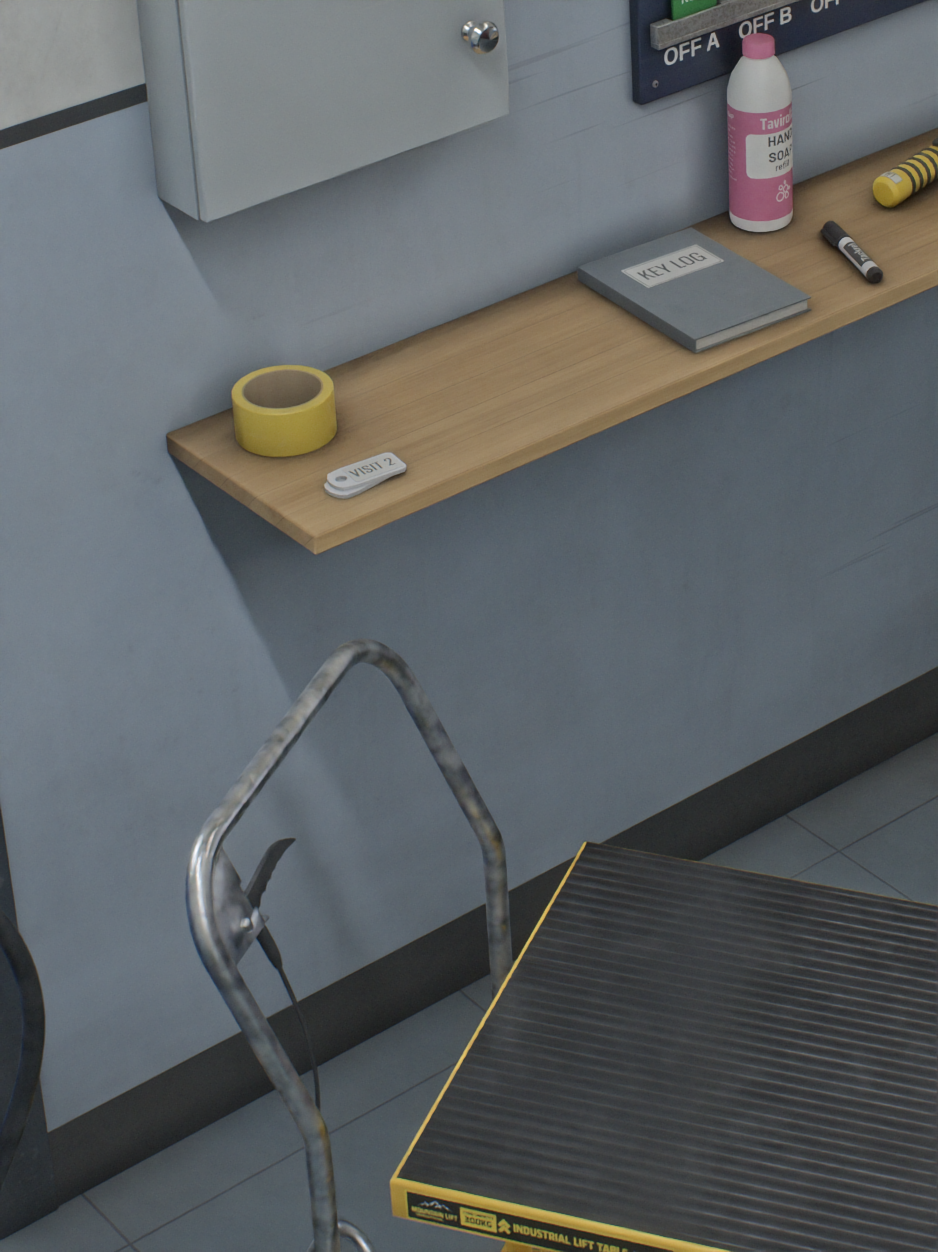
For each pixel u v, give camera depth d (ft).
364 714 11.474
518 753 12.048
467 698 11.780
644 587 12.191
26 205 9.855
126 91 9.950
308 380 10.498
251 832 11.311
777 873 12.833
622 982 9.053
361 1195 11.302
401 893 11.894
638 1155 8.433
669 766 12.621
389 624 11.407
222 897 8.456
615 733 12.357
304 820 11.456
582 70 11.130
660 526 12.137
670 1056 8.771
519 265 11.241
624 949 9.181
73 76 9.815
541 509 11.704
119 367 10.281
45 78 9.753
